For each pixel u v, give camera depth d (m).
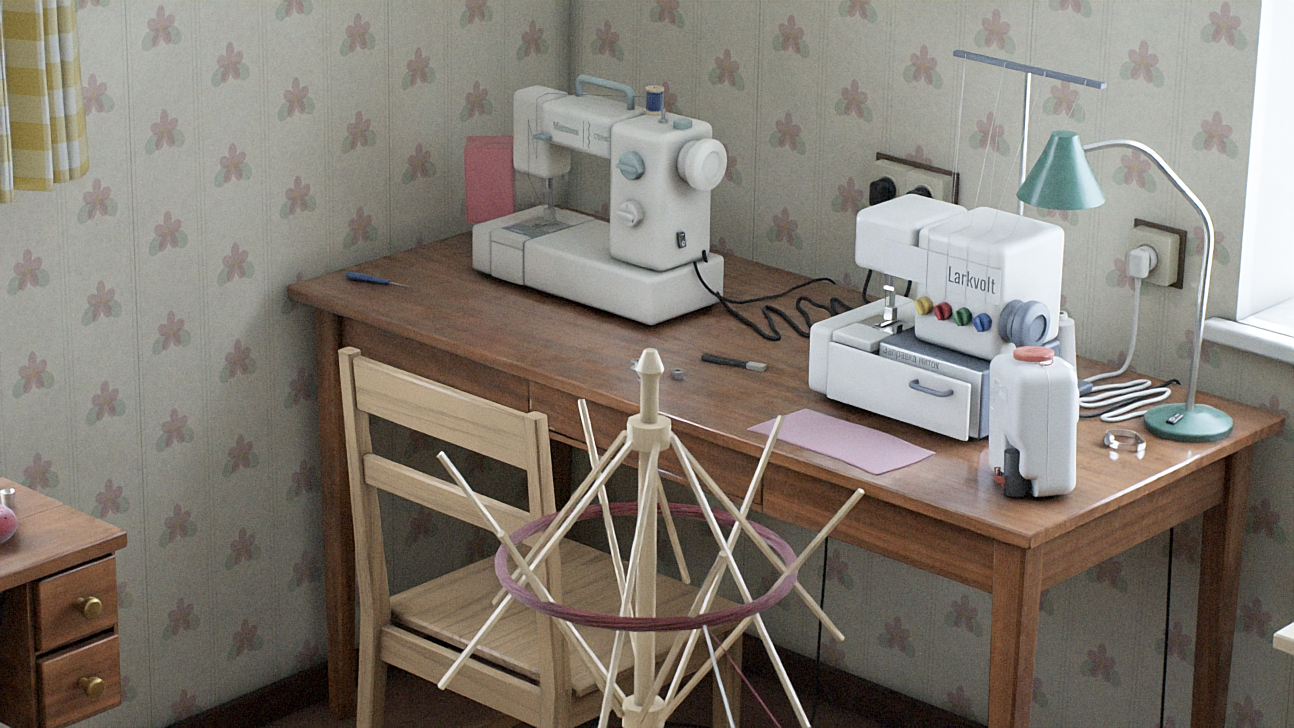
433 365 5.041
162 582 5.156
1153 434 4.603
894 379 4.588
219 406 5.157
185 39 4.925
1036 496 4.360
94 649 4.218
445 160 5.405
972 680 5.280
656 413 3.260
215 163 5.029
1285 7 4.658
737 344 4.934
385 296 5.121
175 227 5.000
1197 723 4.831
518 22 5.456
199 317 5.081
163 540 5.136
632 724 3.359
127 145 4.890
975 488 4.404
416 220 5.388
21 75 4.568
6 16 4.545
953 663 5.299
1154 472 4.468
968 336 4.556
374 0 5.198
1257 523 4.825
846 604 5.430
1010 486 4.367
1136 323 4.824
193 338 5.082
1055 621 5.132
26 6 4.531
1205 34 4.685
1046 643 5.156
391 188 5.327
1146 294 4.864
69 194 4.830
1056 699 5.169
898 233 4.597
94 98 4.822
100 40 4.804
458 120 5.405
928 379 4.545
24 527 4.205
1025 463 4.340
